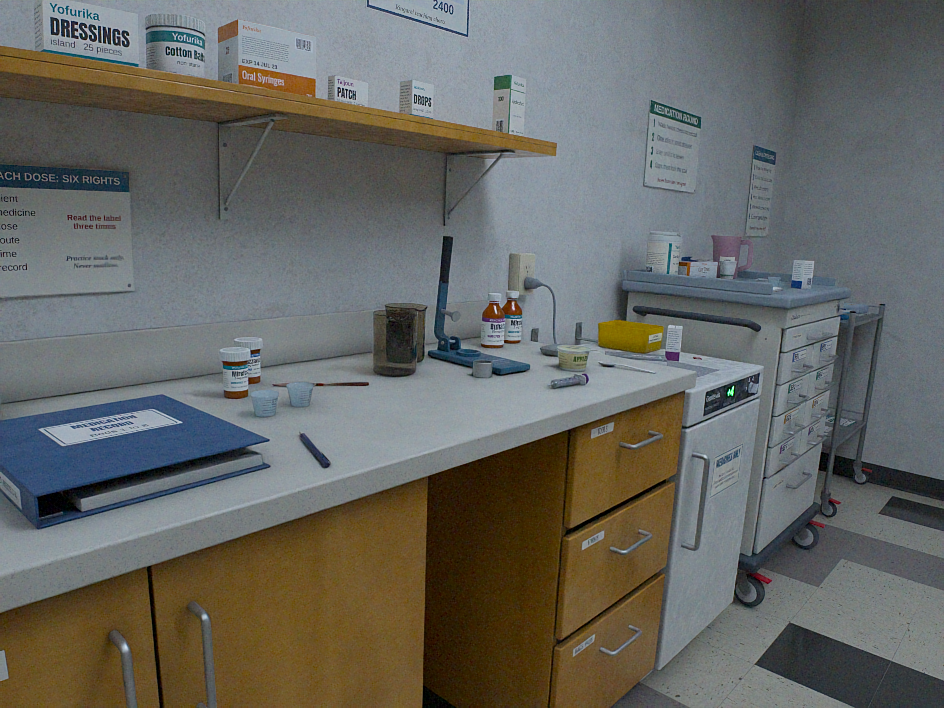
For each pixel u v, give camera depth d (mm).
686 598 1786
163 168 1211
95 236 1139
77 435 819
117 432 838
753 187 3178
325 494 816
